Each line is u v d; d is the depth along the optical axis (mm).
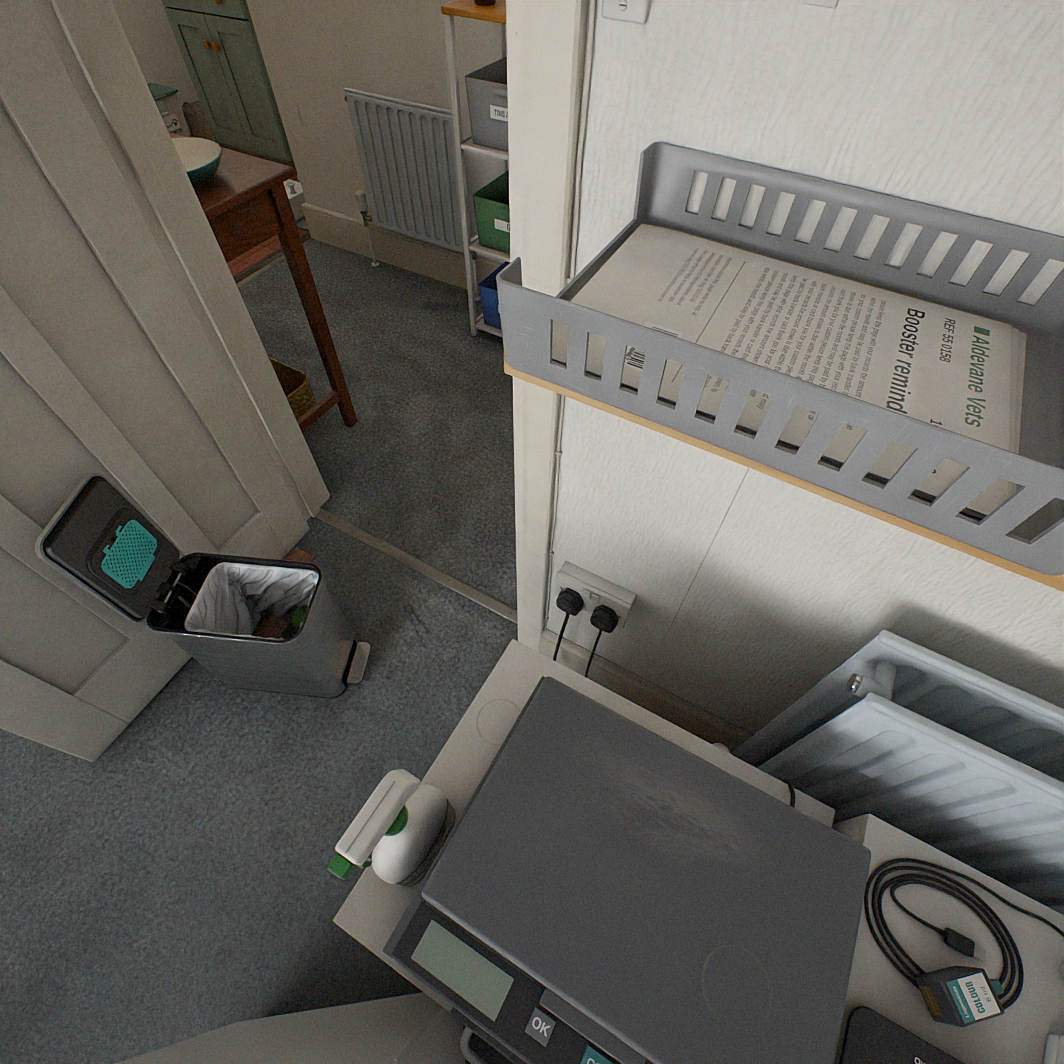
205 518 1279
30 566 954
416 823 553
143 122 877
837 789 770
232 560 1184
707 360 287
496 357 2149
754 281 426
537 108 464
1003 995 552
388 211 2281
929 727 570
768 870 542
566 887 531
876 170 395
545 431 765
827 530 661
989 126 349
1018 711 602
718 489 704
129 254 903
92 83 791
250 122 2989
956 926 590
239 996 1016
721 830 562
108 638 1165
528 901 523
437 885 530
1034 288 397
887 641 630
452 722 1325
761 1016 476
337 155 2269
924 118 362
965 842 696
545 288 594
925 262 420
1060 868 641
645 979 490
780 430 297
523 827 561
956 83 343
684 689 1164
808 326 392
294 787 1232
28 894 1100
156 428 1080
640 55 415
